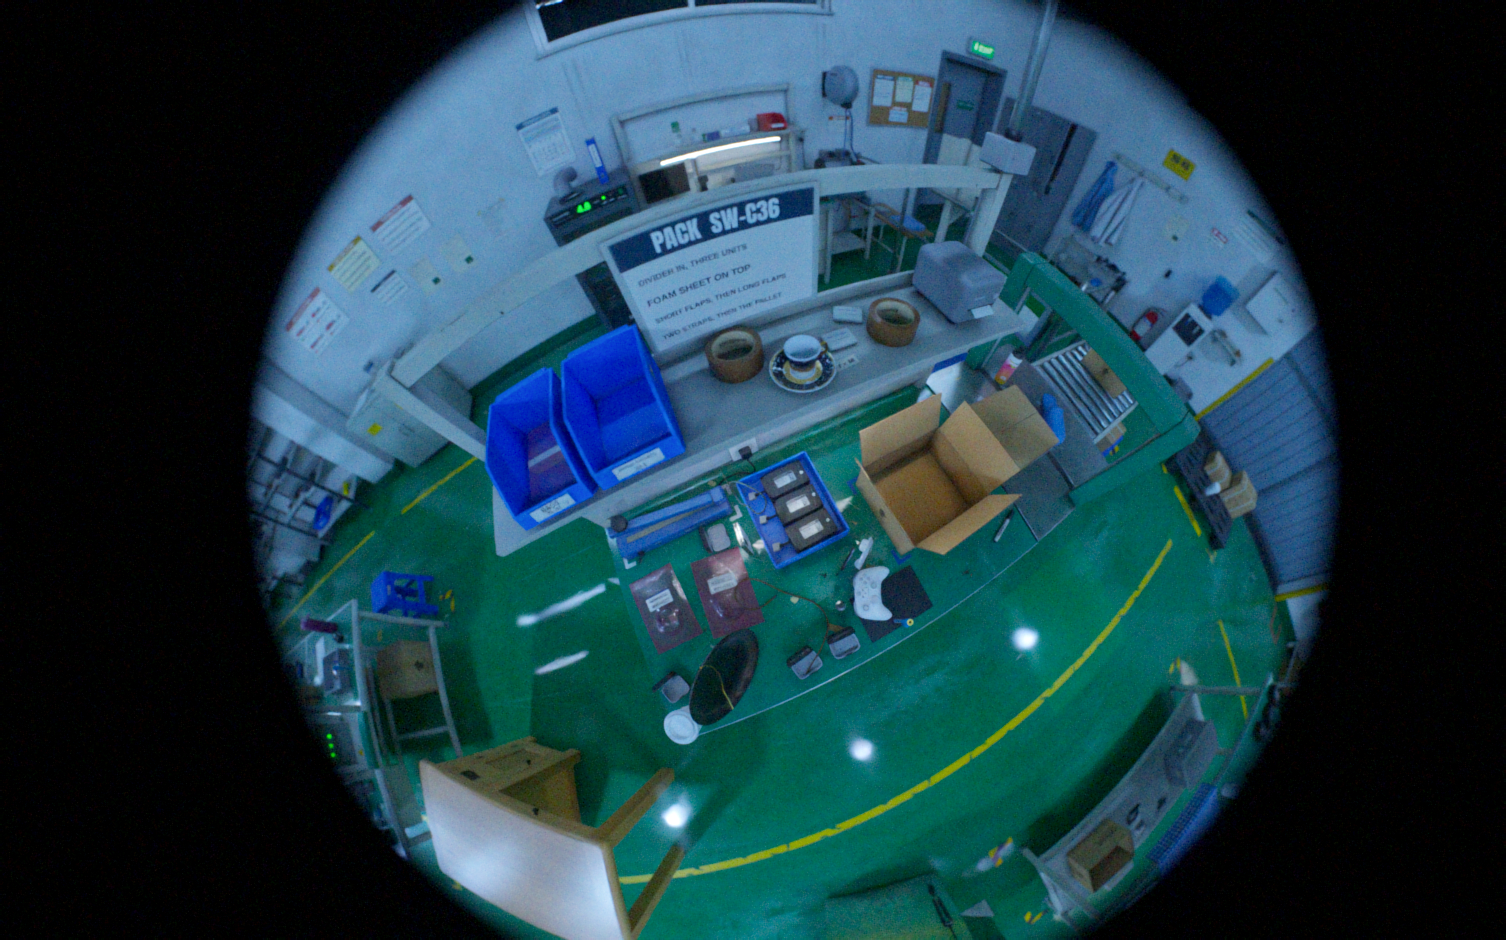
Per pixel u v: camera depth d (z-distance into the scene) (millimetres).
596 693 1424
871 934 594
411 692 1091
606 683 1452
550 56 667
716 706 694
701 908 851
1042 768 1133
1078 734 1182
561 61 730
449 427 400
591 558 1748
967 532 721
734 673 765
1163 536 1619
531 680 1424
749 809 1175
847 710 1399
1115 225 1765
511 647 1499
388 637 1404
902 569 923
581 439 445
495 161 1037
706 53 1054
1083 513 1749
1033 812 1013
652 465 481
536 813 627
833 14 939
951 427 924
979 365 1205
